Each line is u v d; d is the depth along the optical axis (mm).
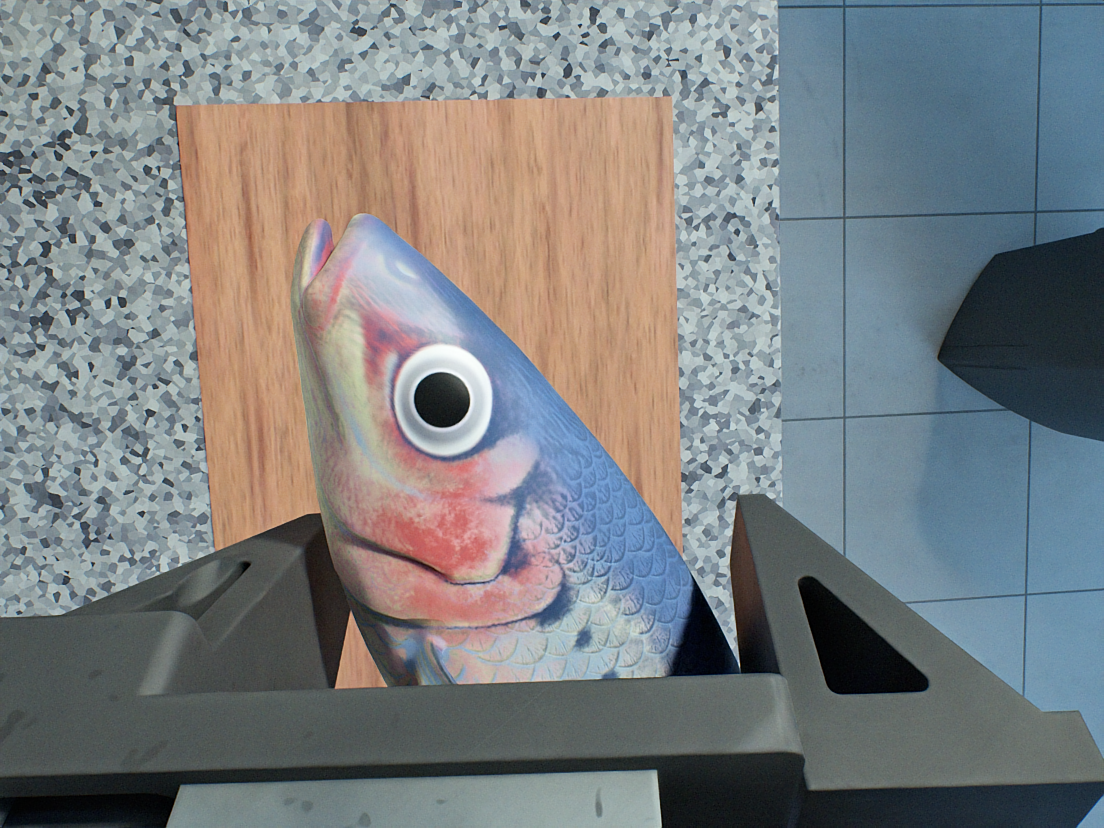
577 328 318
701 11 309
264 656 97
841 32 1203
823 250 1236
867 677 108
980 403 1283
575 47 307
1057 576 1326
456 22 302
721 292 321
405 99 304
